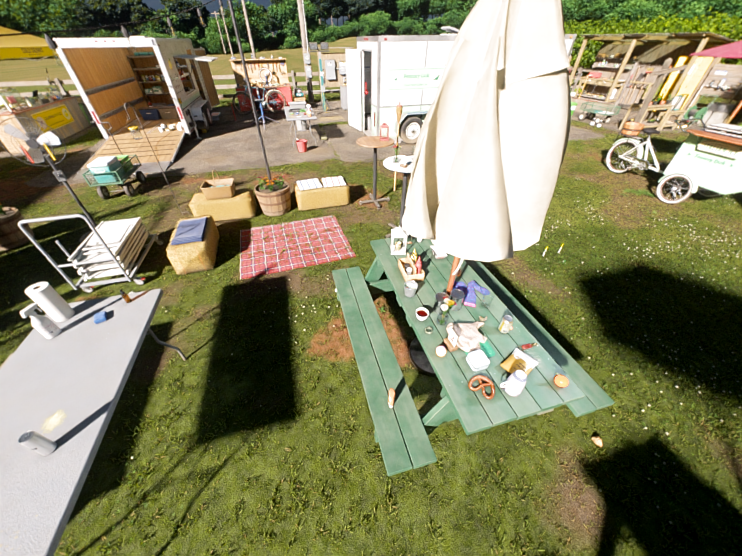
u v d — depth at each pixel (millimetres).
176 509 1795
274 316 3045
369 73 8681
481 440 2088
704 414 2217
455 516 1757
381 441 1658
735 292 3268
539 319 2980
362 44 7714
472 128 1224
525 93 1176
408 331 2873
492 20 1160
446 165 1513
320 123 10056
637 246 3966
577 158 6937
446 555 1624
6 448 1398
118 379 1679
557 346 2158
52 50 8757
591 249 3956
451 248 1440
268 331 2889
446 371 1679
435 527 1718
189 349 2728
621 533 1690
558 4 1116
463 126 1387
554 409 2257
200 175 6278
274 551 1643
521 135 1244
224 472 1947
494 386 1604
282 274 3592
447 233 1438
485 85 1140
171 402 2328
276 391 2393
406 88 7286
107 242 3385
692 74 9614
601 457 1996
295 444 2078
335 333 2861
